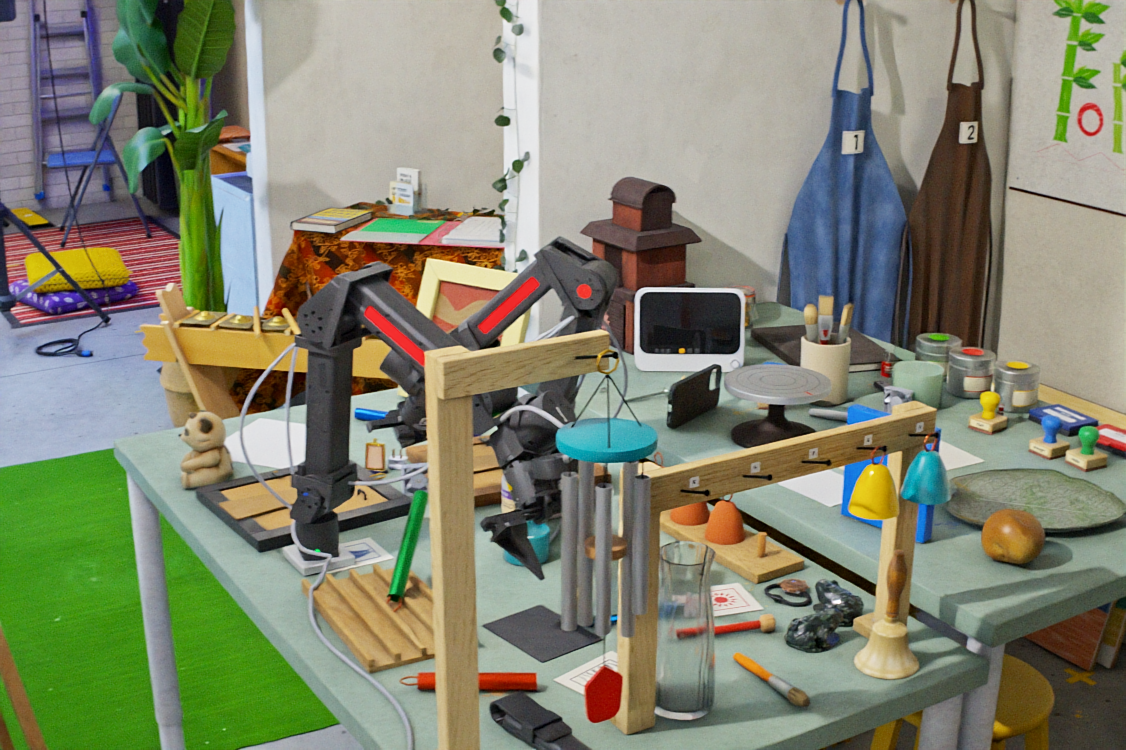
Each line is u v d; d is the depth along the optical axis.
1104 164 3.398
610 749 1.679
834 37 3.279
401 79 5.112
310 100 4.961
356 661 1.873
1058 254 3.581
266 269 5.109
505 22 2.992
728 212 3.260
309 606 1.995
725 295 2.829
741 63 3.167
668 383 2.799
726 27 3.120
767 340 3.004
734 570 2.123
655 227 2.948
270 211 5.000
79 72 8.531
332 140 5.044
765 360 2.937
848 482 2.176
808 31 3.237
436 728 1.721
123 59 4.680
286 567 2.135
